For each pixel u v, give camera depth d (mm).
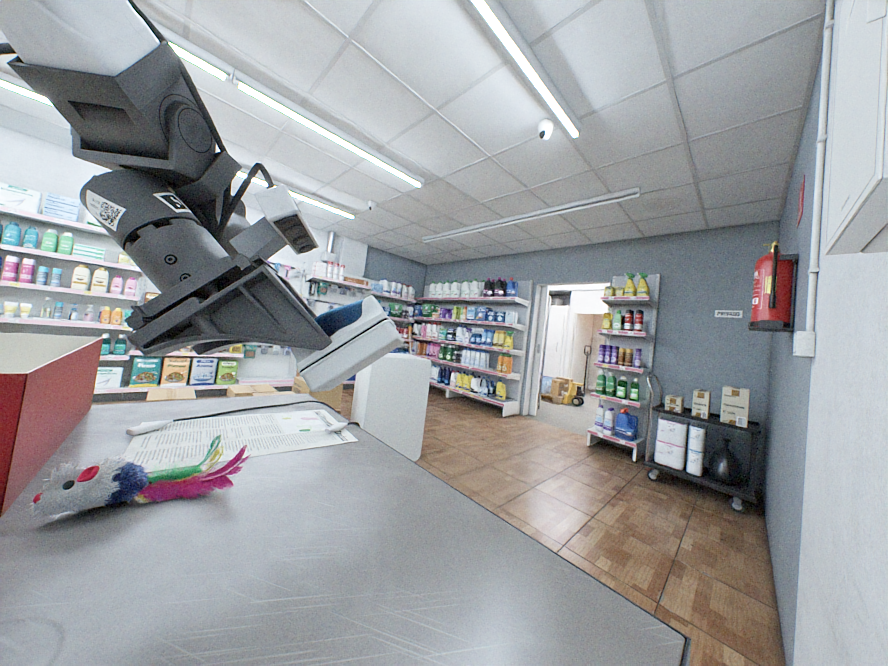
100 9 185
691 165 2204
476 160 2470
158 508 242
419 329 5978
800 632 957
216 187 262
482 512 290
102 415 411
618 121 1876
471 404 4853
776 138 1861
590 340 8630
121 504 241
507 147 2257
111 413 422
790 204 2095
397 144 2380
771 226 2868
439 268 6256
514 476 2451
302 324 251
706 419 2441
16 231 2643
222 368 3698
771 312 1574
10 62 189
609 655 167
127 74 197
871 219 415
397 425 2393
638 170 2346
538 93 1737
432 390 5621
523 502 2070
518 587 206
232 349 3755
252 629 159
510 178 2683
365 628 166
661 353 3364
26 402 224
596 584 217
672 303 3347
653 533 1887
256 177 3161
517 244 4483
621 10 1268
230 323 236
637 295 3229
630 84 1609
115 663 137
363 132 2281
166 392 1825
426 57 1593
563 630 179
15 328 2826
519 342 4609
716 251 3133
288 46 1625
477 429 3580
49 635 145
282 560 205
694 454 2521
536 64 1515
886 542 464
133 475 243
